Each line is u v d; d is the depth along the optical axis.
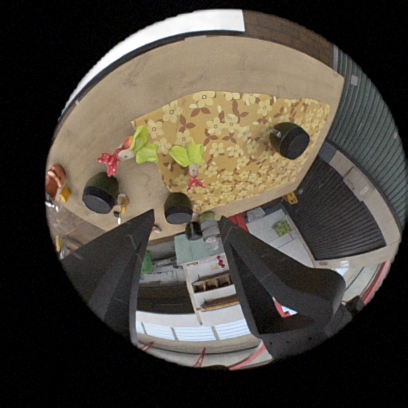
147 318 1.326
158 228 0.470
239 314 1.596
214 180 0.335
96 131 0.102
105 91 0.065
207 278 2.265
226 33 0.099
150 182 0.254
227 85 0.144
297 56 0.094
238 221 2.027
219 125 0.204
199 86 0.133
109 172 0.114
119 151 0.115
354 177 0.831
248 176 0.375
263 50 0.092
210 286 2.121
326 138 1.150
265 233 2.841
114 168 0.112
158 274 4.785
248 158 0.307
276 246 2.566
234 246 0.053
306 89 0.164
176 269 4.940
